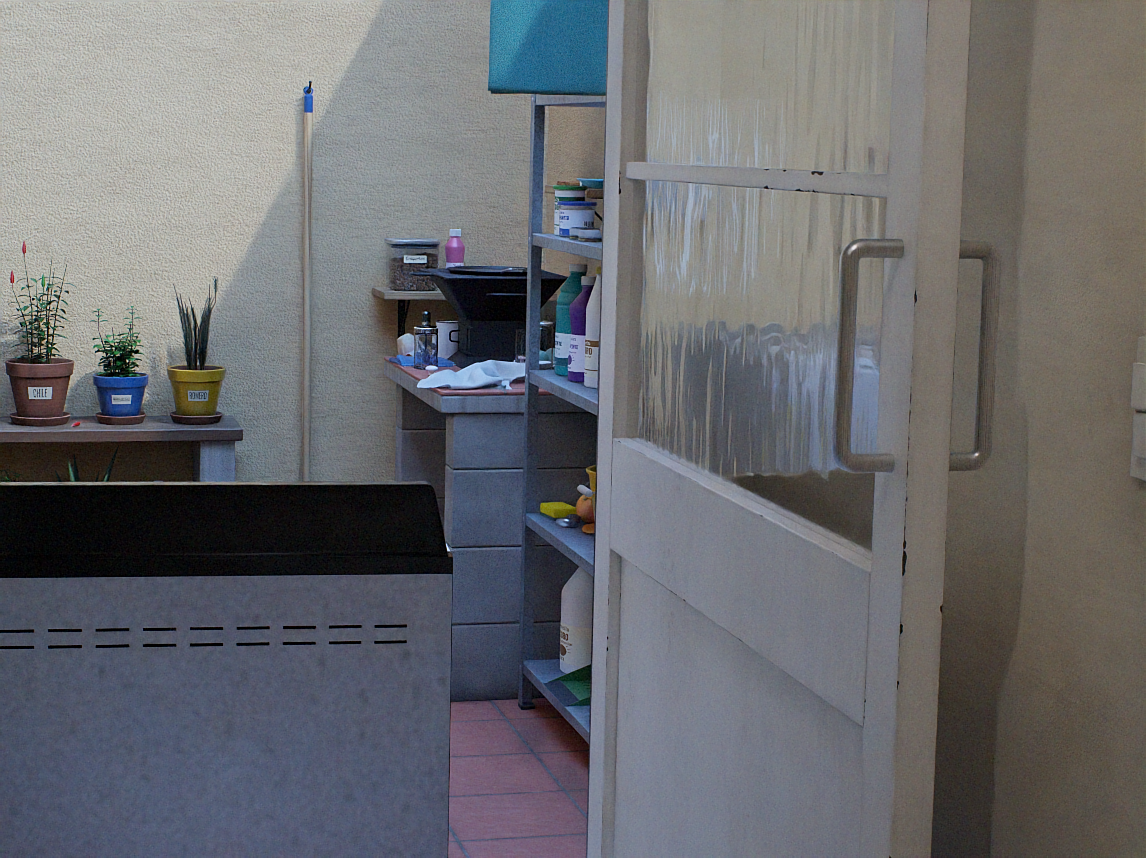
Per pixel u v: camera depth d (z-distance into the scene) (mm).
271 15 6294
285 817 3409
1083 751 1833
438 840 3456
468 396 5387
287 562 3356
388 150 6431
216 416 6203
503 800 4682
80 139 6208
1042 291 1899
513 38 4085
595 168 6009
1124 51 1754
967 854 2062
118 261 6280
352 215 6431
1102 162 1791
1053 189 1877
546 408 5440
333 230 6423
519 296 5925
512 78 4094
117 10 6185
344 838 3430
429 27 6412
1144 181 1725
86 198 6234
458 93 6460
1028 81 1922
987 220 2006
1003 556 1980
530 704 5443
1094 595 1812
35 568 3293
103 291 6281
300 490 3383
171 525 3357
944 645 2109
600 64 4132
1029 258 1923
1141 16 1727
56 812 3348
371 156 6421
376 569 3381
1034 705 1922
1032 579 1923
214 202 6326
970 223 2042
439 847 3458
